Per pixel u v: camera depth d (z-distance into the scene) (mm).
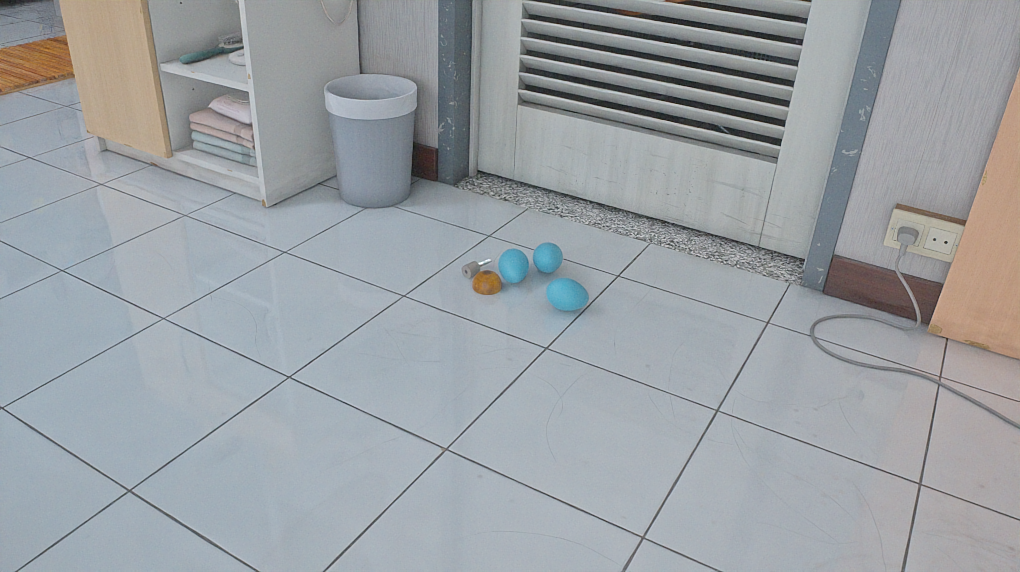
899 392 1279
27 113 2271
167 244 1611
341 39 1815
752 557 975
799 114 1523
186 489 1033
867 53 1329
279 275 1522
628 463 1114
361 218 1749
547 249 1531
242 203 1792
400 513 1016
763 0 1473
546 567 951
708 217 1716
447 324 1400
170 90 1806
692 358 1340
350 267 1560
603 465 1108
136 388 1209
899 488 1087
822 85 1479
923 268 1436
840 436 1179
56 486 1024
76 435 1111
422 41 1796
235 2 1890
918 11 1267
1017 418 1230
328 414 1178
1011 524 1033
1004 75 1240
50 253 1560
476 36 1796
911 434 1188
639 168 1752
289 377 1250
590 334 1391
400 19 1801
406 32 1808
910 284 1446
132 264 1535
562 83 1760
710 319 1449
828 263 1521
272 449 1107
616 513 1031
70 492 1017
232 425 1147
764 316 1466
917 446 1165
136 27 1715
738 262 1638
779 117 1571
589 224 1768
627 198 1799
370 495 1041
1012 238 1294
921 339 1419
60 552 933
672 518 1027
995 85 1253
